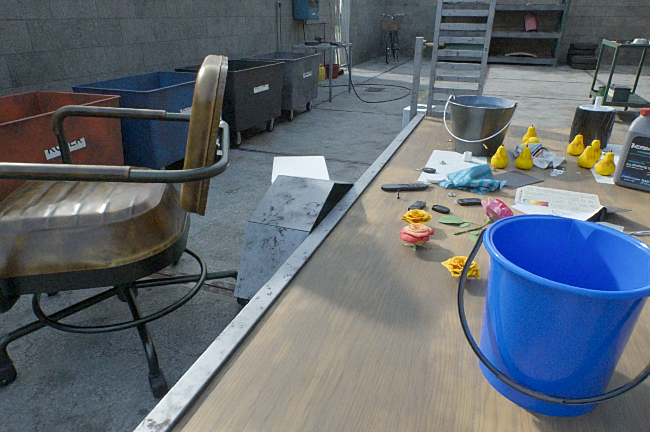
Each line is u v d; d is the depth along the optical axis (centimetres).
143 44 420.0
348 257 123.7
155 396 140.6
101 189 150.7
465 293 108.1
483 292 108.6
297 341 92.1
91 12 362.3
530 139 216.2
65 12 341.0
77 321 179.7
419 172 189.7
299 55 551.0
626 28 1055.6
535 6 1006.9
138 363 158.5
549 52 1128.7
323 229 136.8
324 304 103.8
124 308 187.7
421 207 153.1
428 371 84.6
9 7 302.2
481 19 1152.3
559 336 68.0
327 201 159.4
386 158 203.6
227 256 228.0
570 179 182.8
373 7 1116.1
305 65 502.1
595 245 82.1
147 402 142.7
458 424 73.7
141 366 157.1
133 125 293.7
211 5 507.1
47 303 190.6
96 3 365.4
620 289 78.6
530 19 1036.7
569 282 87.1
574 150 211.5
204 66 130.2
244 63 462.5
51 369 155.6
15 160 206.5
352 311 101.4
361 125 493.1
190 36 481.2
